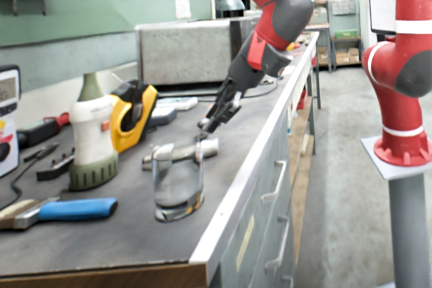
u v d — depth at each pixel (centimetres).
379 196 173.3
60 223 43.2
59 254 37.5
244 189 50.0
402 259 89.8
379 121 282.3
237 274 47.1
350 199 172.2
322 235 146.4
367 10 429.5
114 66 116.3
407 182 88.9
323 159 218.8
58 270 35.1
